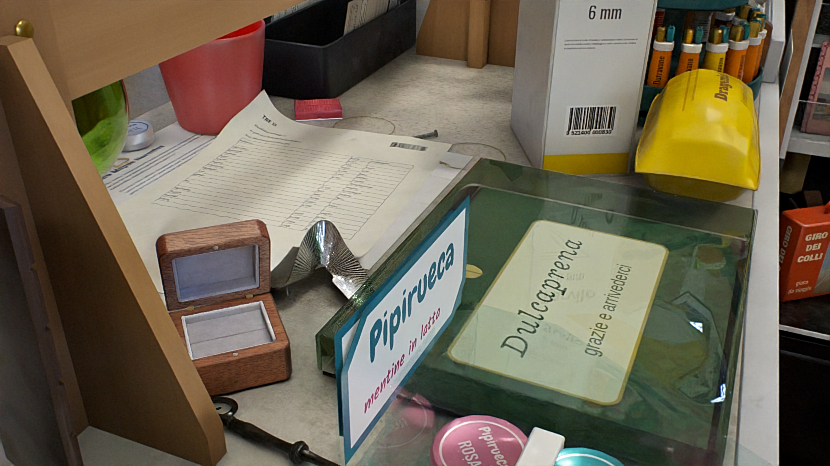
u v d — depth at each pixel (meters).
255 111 0.740
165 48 0.395
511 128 0.757
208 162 0.679
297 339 0.463
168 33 0.395
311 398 0.418
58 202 0.326
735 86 0.614
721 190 0.574
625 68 0.618
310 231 0.481
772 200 0.630
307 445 0.376
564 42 0.602
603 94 0.627
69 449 0.320
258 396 0.419
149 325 0.341
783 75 0.911
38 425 0.328
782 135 1.494
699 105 0.585
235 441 0.390
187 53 0.679
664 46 0.723
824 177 1.975
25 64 0.302
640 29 0.603
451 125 0.765
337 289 0.510
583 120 0.637
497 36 0.920
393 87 0.862
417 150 0.706
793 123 1.584
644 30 0.604
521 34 0.700
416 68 0.922
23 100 0.306
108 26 0.356
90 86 0.353
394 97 0.833
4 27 0.306
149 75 2.188
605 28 0.600
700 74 0.637
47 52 0.327
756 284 0.521
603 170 0.662
